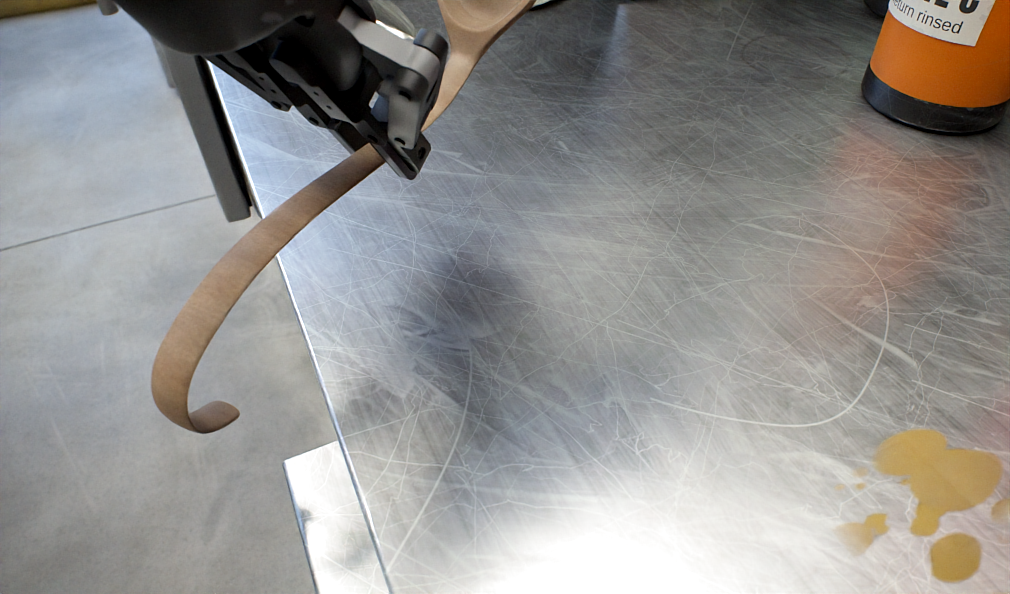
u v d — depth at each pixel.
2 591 1.165
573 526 0.263
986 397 0.304
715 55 0.539
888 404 0.302
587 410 0.301
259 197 0.415
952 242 0.378
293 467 0.341
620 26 0.579
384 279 0.362
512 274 0.364
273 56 0.255
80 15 2.864
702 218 0.396
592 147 0.450
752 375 0.314
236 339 1.565
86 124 2.239
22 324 1.606
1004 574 0.248
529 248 0.379
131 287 1.690
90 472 1.326
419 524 0.265
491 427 0.295
